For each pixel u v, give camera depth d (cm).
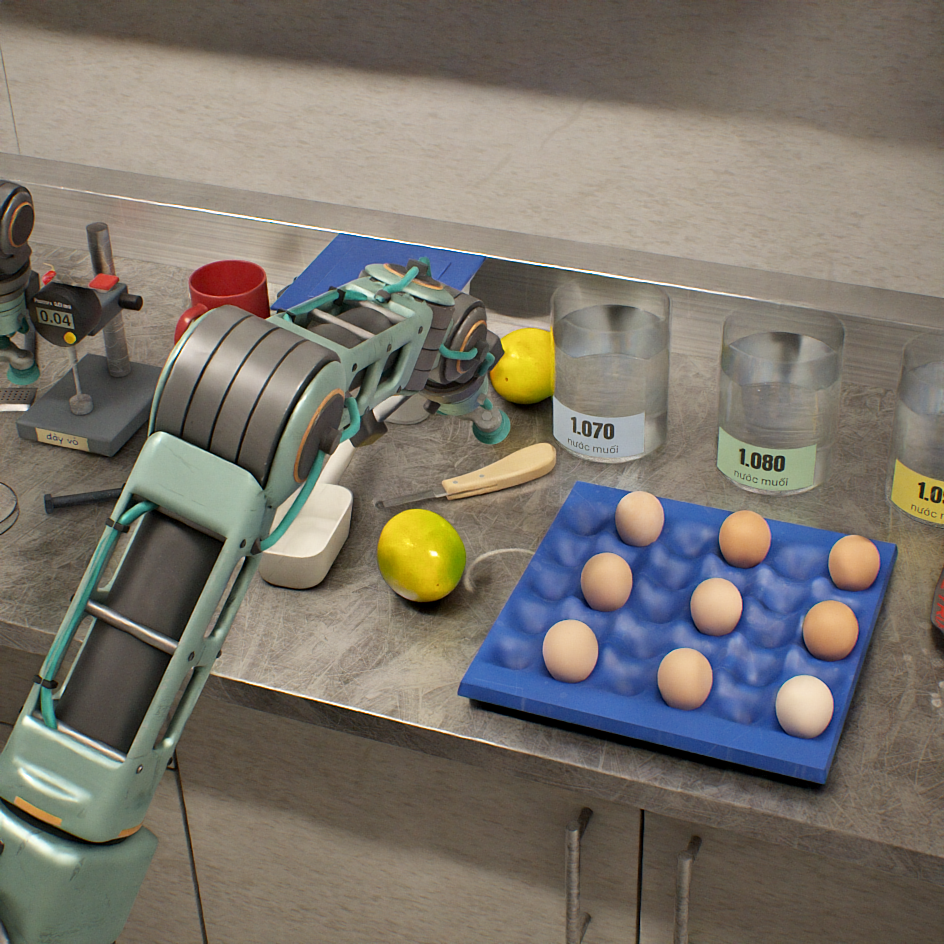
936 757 140.7
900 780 138.8
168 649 102.9
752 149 182.7
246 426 101.8
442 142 195.7
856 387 184.8
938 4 167.8
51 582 162.1
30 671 166.8
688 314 188.4
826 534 160.2
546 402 184.2
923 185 178.0
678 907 145.1
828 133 178.8
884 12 170.1
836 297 184.1
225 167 208.3
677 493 170.5
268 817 165.6
